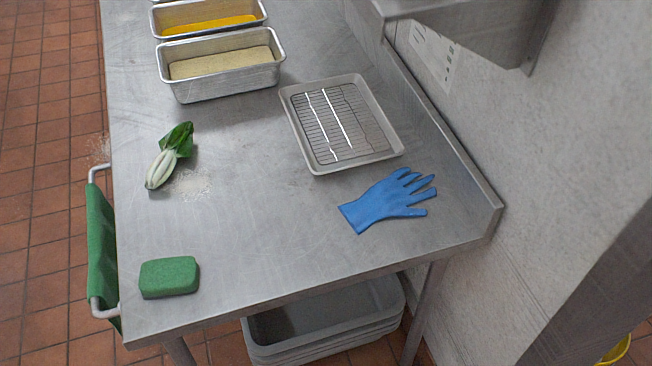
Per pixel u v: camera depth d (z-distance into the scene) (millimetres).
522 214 943
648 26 600
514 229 983
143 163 1189
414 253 1025
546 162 839
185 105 1324
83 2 3348
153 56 1464
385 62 1341
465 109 1053
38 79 2820
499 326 1142
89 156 2436
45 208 2231
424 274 1530
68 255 2073
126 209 1100
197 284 968
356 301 1789
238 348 1815
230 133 1255
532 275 961
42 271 2024
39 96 2726
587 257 799
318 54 1471
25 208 2231
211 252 1028
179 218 1084
